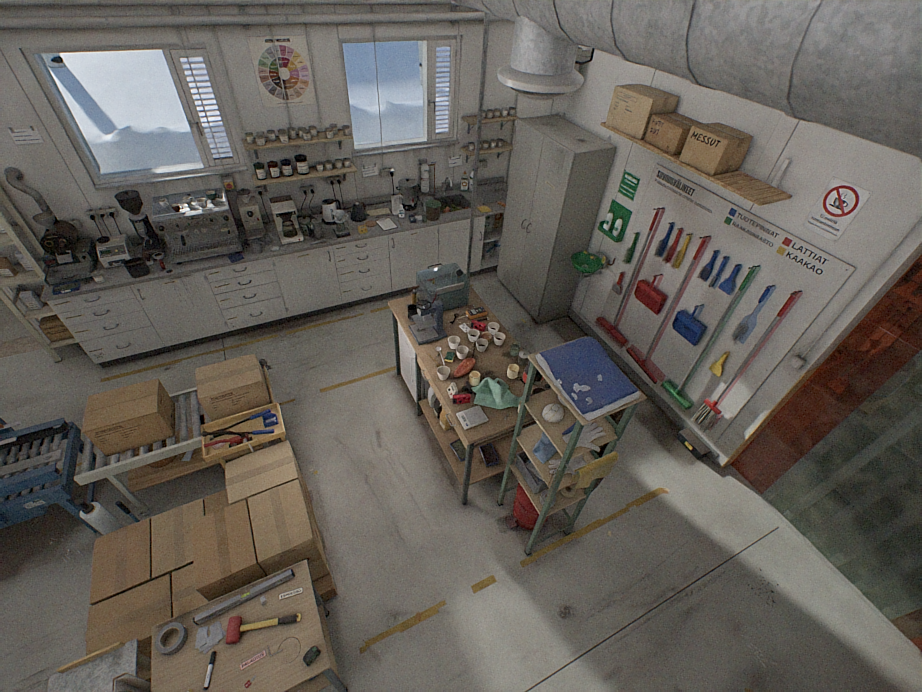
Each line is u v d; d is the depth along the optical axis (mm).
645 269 3811
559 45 946
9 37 2933
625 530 3257
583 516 3319
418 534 3160
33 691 2434
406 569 2986
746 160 2820
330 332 4642
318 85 3904
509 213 4738
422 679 2558
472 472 3297
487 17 2549
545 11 849
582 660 2663
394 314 3557
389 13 3721
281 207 3993
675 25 613
